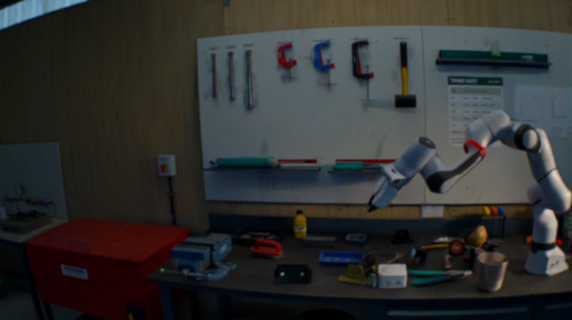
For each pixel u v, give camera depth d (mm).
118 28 2405
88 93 2536
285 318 2454
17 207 2874
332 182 2205
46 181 2730
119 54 2431
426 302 1511
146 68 2400
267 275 1768
